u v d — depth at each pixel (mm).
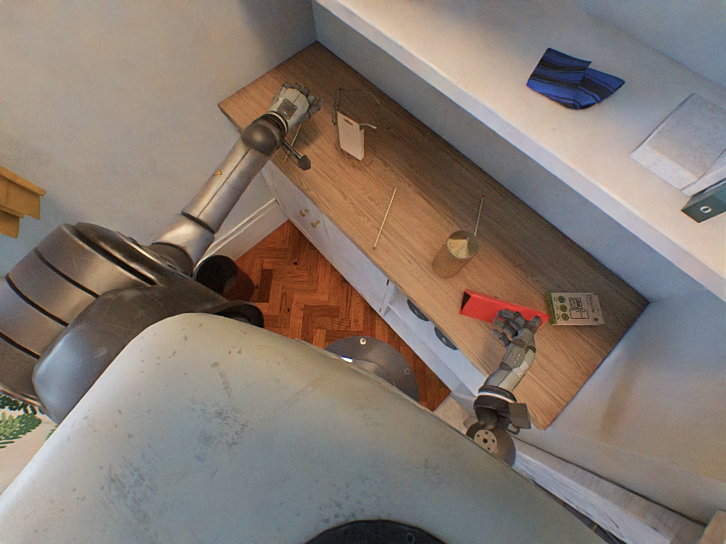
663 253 335
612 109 373
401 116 860
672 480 383
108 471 94
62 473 94
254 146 586
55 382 140
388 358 1335
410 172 799
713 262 306
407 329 1308
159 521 90
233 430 97
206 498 91
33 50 569
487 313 645
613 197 336
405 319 1023
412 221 753
